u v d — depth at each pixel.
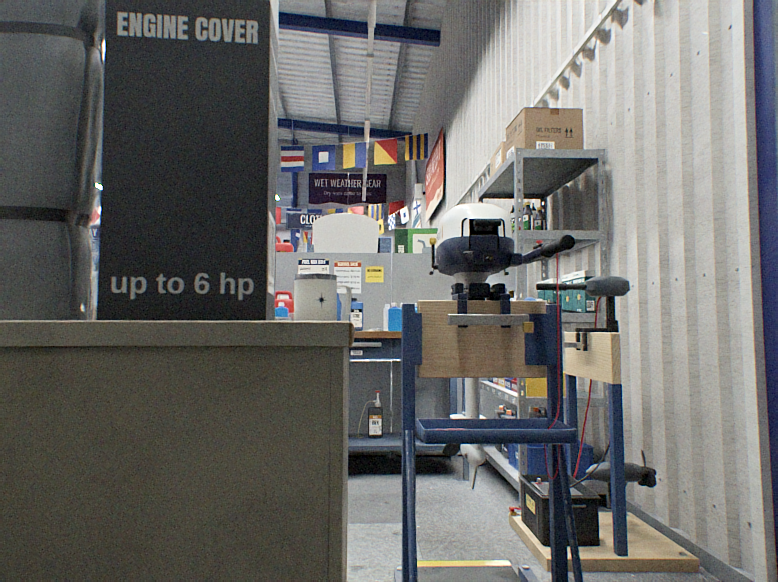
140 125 0.953
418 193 11.613
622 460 2.303
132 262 0.937
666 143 2.651
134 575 0.879
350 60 11.516
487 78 6.187
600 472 2.523
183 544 0.885
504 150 3.715
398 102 13.327
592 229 3.440
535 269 4.451
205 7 0.976
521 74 4.948
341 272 4.281
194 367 0.904
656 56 2.699
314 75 12.326
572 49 3.735
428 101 11.492
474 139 6.946
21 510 0.879
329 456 0.904
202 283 0.945
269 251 0.994
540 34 4.391
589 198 3.460
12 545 0.875
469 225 1.913
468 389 1.961
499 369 1.826
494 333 1.833
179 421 0.897
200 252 0.948
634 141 2.883
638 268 2.834
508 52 5.375
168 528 0.886
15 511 0.879
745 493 2.115
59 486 0.884
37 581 0.873
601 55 3.315
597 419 3.363
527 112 3.290
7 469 0.882
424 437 1.587
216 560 0.886
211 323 0.900
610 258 3.216
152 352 0.903
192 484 0.892
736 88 2.105
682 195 2.456
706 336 2.340
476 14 6.851
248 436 0.900
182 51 0.967
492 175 4.024
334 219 4.311
